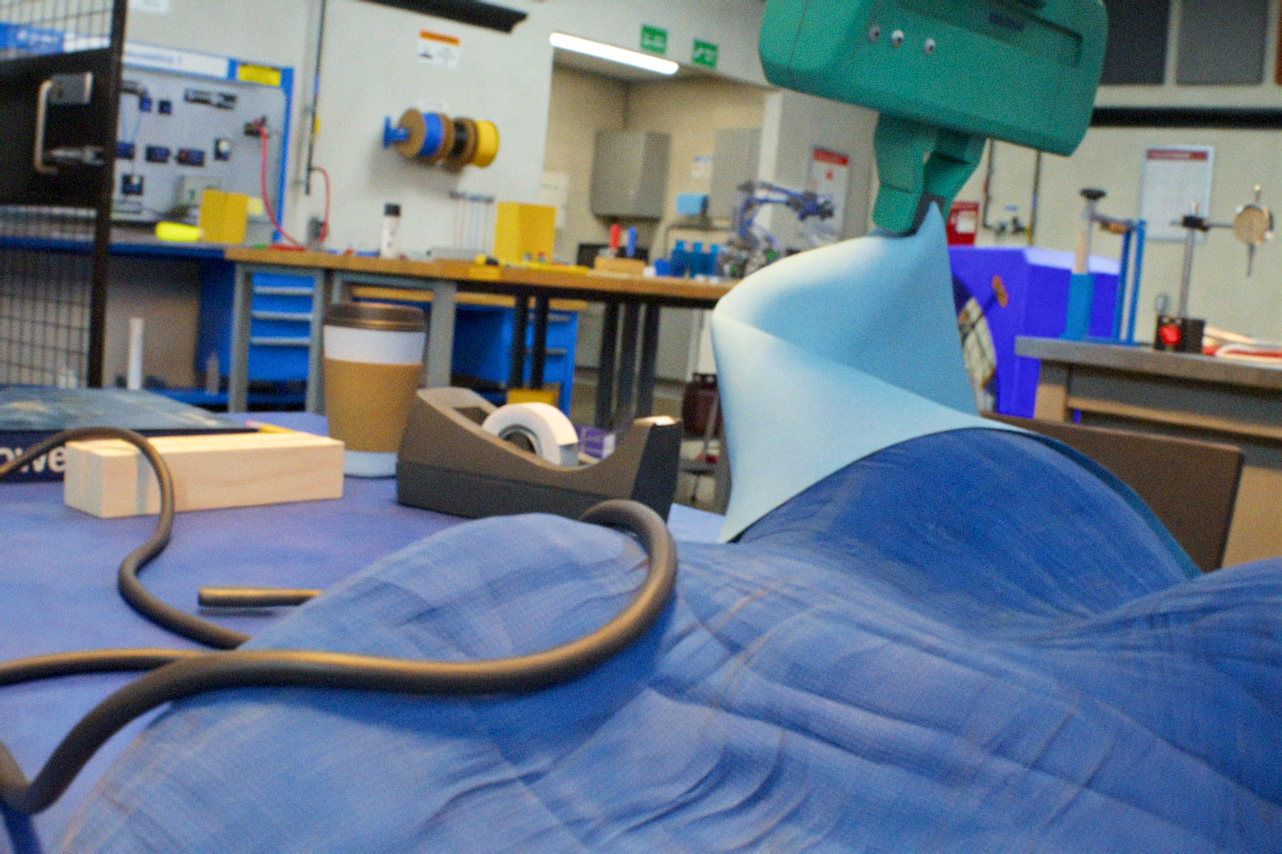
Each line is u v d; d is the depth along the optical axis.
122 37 2.498
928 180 0.548
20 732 0.338
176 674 0.240
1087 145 8.978
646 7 8.338
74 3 5.770
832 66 0.447
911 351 0.569
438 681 0.247
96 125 2.533
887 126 0.518
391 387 0.799
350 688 0.243
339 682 0.242
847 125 9.999
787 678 0.283
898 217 0.530
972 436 0.420
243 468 0.679
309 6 6.651
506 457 0.693
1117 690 0.279
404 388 0.806
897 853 0.258
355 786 0.230
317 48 6.727
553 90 10.906
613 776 0.266
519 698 0.262
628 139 11.041
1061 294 3.778
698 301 5.070
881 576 0.369
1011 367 3.790
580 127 11.180
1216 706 0.274
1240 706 0.272
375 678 0.243
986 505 0.396
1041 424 1.111
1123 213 8.807
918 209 0.530
